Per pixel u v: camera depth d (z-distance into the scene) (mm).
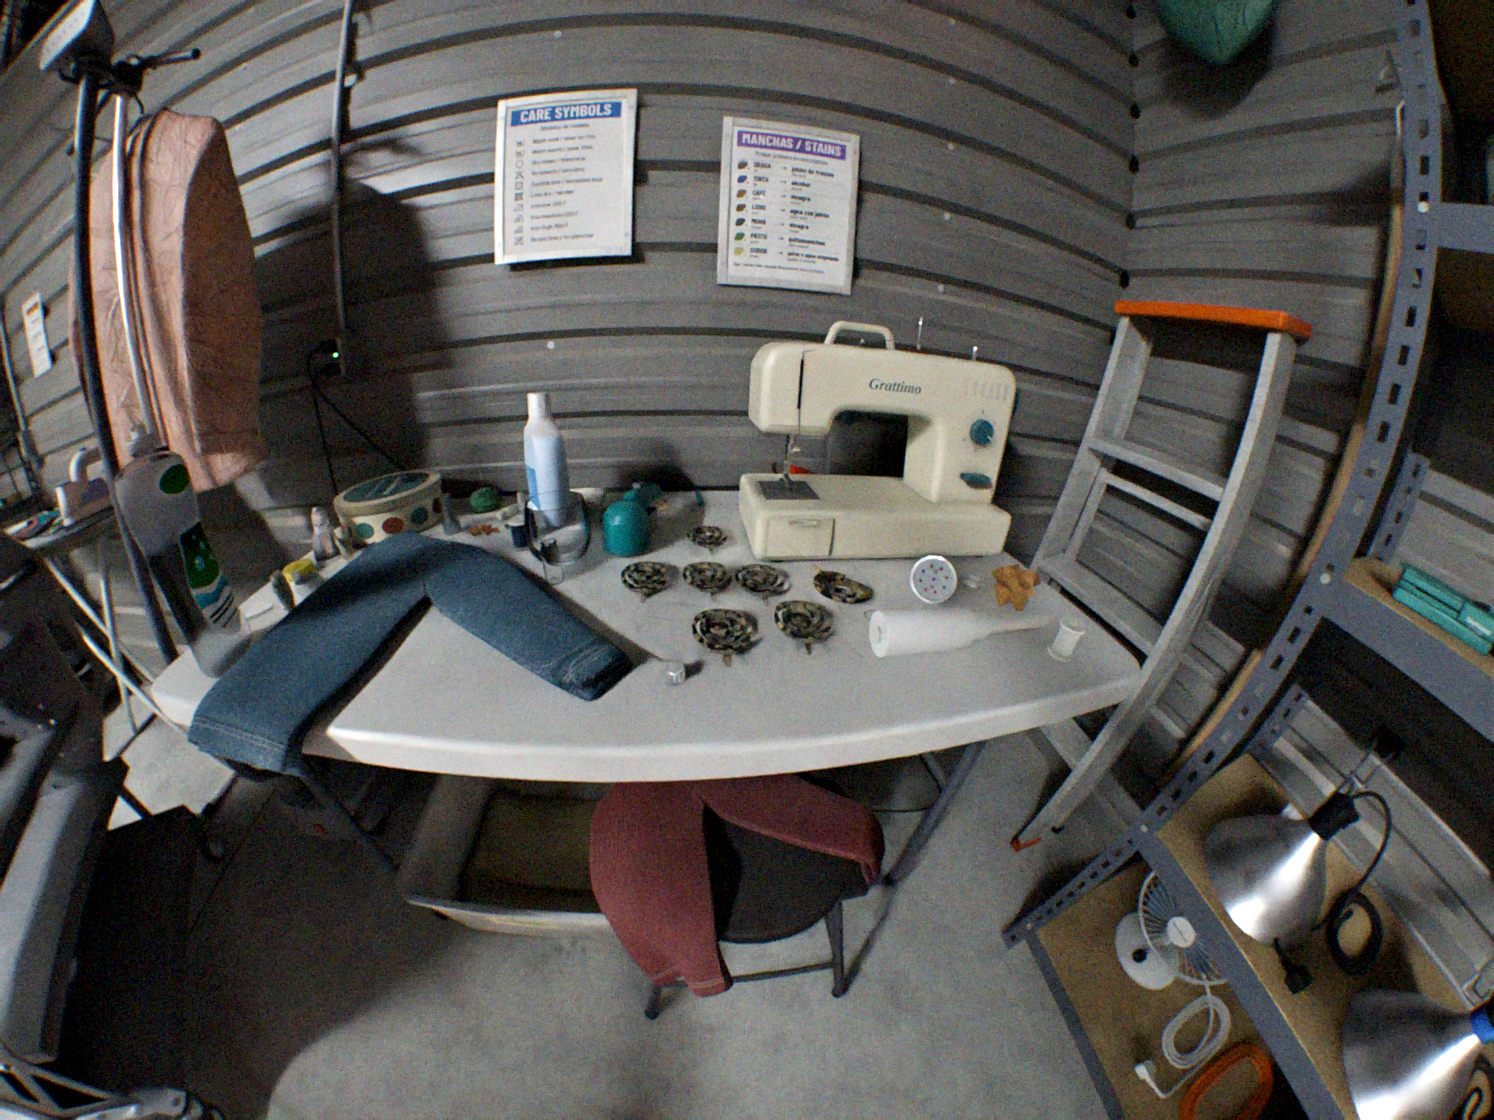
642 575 505
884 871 823
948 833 897
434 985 507
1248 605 528
